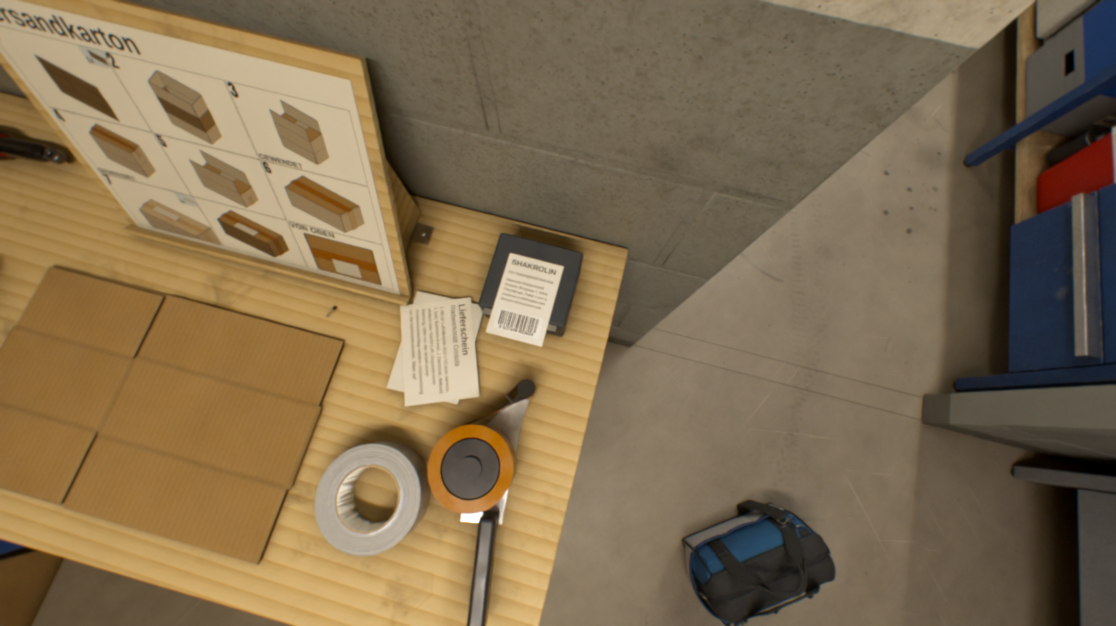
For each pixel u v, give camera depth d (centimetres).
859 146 35.4
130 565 54.2
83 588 123.7
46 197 65.4
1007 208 157.3
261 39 38.2
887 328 145.9
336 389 59.6
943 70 27.6
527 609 53.8
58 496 55.2
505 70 37.4
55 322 60.3
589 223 61.8
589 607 124.9
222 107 44.4
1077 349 106.5
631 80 34.9
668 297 83.9
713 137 38.7
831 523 131.4
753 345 143.7
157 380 58.7
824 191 157.5
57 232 64.2
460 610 53.7
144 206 59.4
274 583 54.0
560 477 57.5
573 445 58.5
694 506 131.8
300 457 56.8
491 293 55.5
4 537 54.6
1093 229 112.2
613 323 116.5
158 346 59.8
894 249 152.7
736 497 132.6
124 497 55.3
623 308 99.8
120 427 57.2
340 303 62.5
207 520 54.8
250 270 63.4
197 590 53.7
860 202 156.7
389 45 38.0
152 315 60.8
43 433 56.9
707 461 134.9
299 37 40.0
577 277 56.5
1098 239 111.2
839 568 128.5
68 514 55.4
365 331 61.6
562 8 30.3
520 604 54.0
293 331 60.6
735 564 109.6
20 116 68.6
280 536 55.2
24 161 66.8
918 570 128.8
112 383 58.5
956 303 148.5
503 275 56.0
